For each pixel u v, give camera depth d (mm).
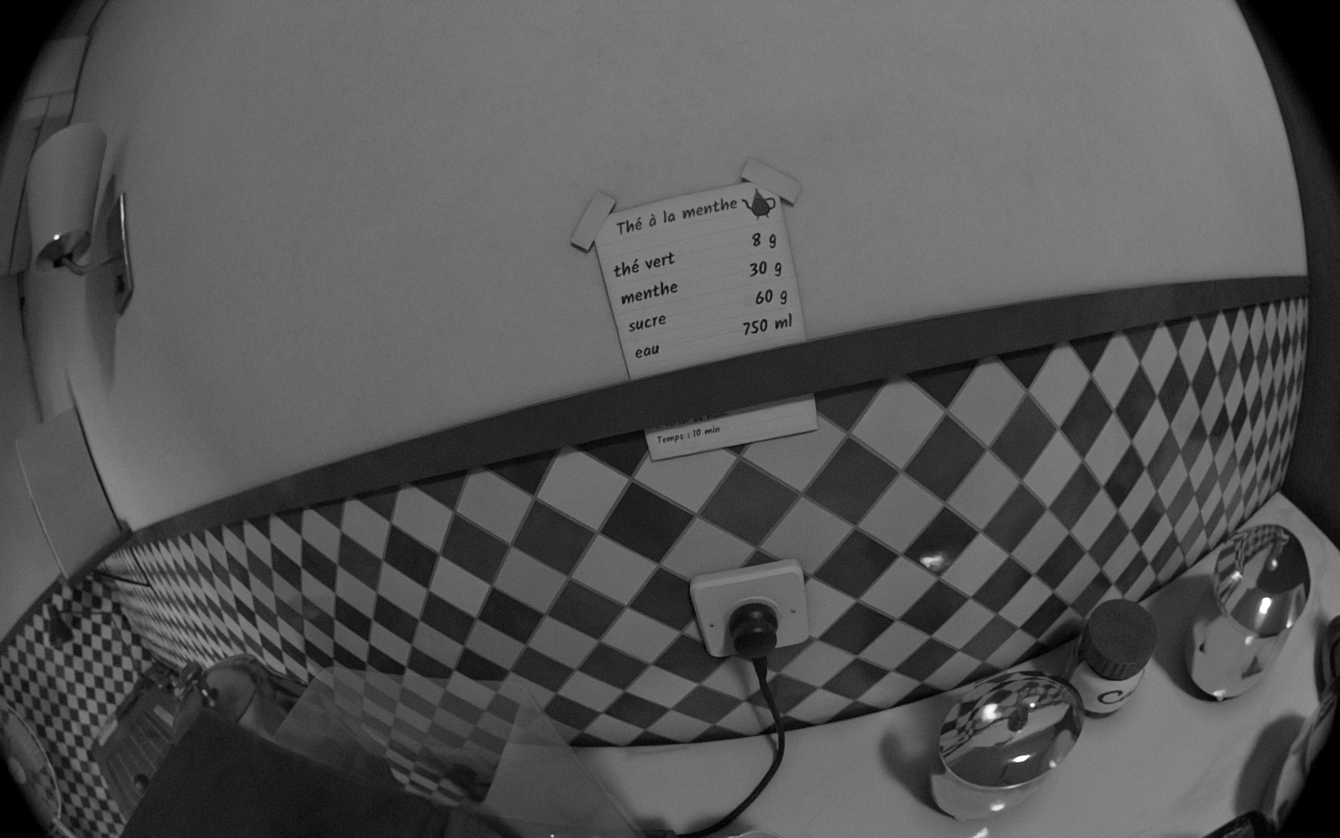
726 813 319
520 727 431
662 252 240
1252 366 186
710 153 218
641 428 276
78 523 342
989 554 298
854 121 201
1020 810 208
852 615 328
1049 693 219
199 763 85
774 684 365
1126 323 210
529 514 314
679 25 187
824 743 360
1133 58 121
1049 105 169
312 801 83
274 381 294
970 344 236
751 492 293
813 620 332
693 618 339
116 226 226
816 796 310
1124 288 203
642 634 350
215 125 203
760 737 389
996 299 228
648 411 271
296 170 226
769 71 195
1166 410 232
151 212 231
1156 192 167
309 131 215
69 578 272
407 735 489
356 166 227
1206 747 110
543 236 242
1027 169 192
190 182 223
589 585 334
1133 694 226
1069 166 183
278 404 302
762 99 202
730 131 212
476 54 198
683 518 304
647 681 374
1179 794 100
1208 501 255
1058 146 180
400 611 375
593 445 289
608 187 229
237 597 433
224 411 312
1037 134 180
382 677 432
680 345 259
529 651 373
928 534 295
